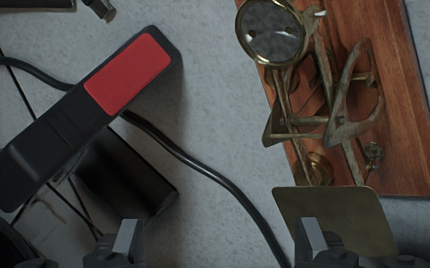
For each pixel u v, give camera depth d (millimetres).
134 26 563
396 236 547
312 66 488
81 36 595
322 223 460
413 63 459
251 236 620
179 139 602
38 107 665
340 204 444
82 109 487
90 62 605
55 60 623
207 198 621
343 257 236
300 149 456
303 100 505
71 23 593
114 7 563
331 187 440
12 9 617
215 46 537
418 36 459
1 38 641
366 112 486
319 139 516
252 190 592
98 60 600
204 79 557
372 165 488
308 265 216
